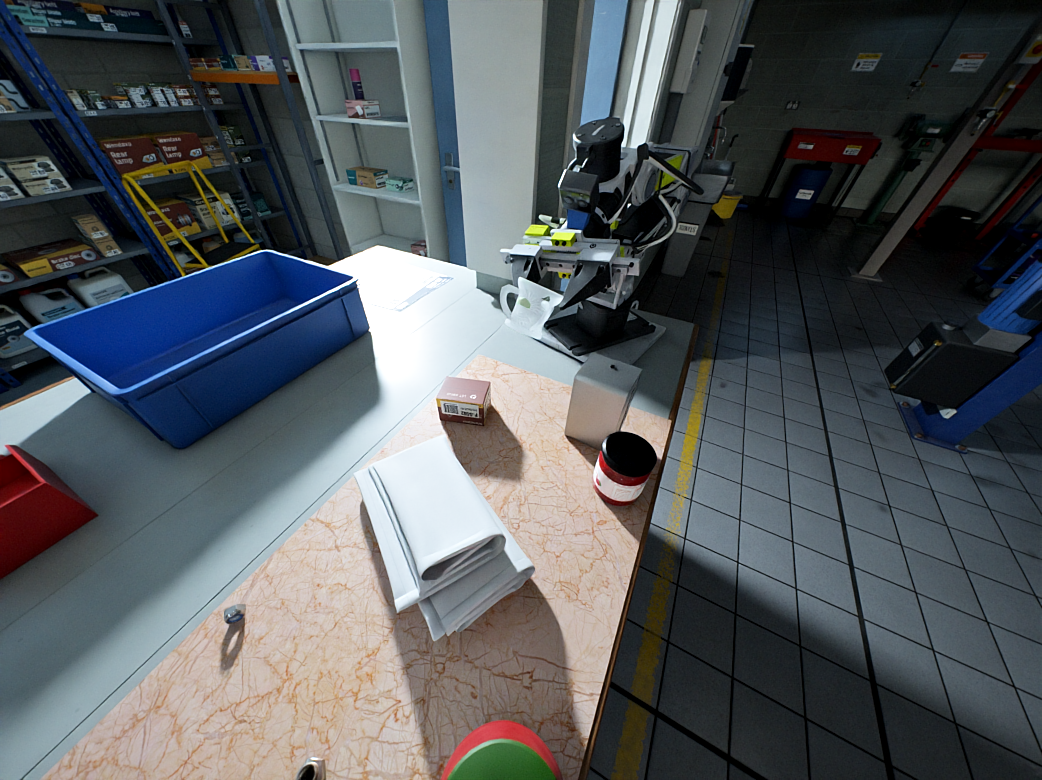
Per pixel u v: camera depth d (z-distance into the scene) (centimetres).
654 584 127.0
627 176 51.4
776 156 477.2
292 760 28.1
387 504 41.0
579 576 38.8
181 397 48.5
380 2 175.3
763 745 96.6
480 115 64.3
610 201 48.5
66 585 37.6
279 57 177.9
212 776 27.4
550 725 29.9
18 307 218.9
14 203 179.9
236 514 43.9
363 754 28.5
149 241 228.4
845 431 184.2
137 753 28.3
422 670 32.5
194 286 68.4
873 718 101.1
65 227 224.6
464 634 34.7
